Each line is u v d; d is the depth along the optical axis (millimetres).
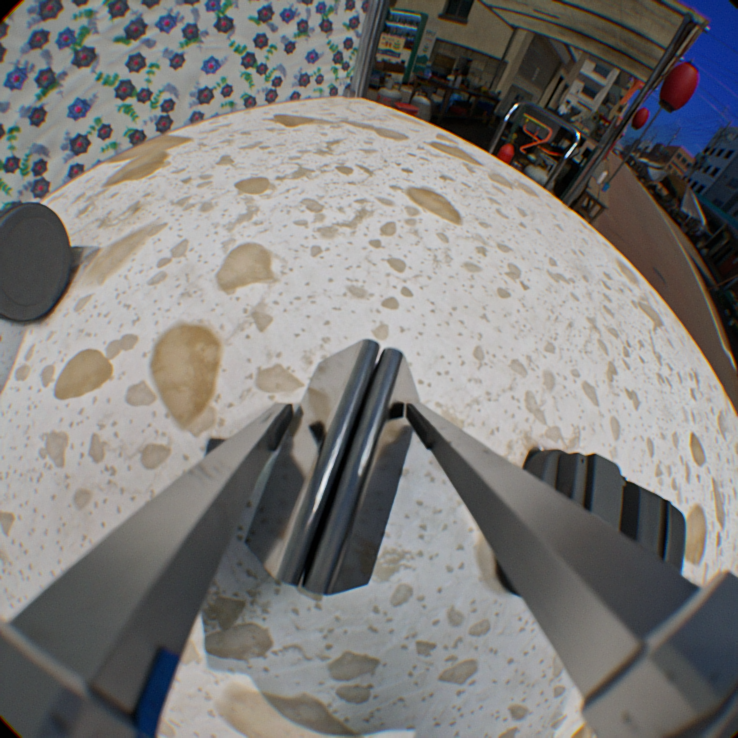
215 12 131
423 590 99
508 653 86
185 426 109
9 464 67
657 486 148
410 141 309
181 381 117
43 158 118
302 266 163
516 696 73
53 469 78
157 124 214
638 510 107
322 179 215
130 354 115
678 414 193
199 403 115
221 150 221
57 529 67
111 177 179
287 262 162
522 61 3639
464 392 146
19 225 63
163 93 185
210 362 124
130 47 103
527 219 268
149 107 186
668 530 98
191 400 114
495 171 325
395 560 103
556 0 907
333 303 154
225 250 157
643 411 178
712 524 143
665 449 167
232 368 126
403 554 105
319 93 357
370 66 1939
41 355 97
